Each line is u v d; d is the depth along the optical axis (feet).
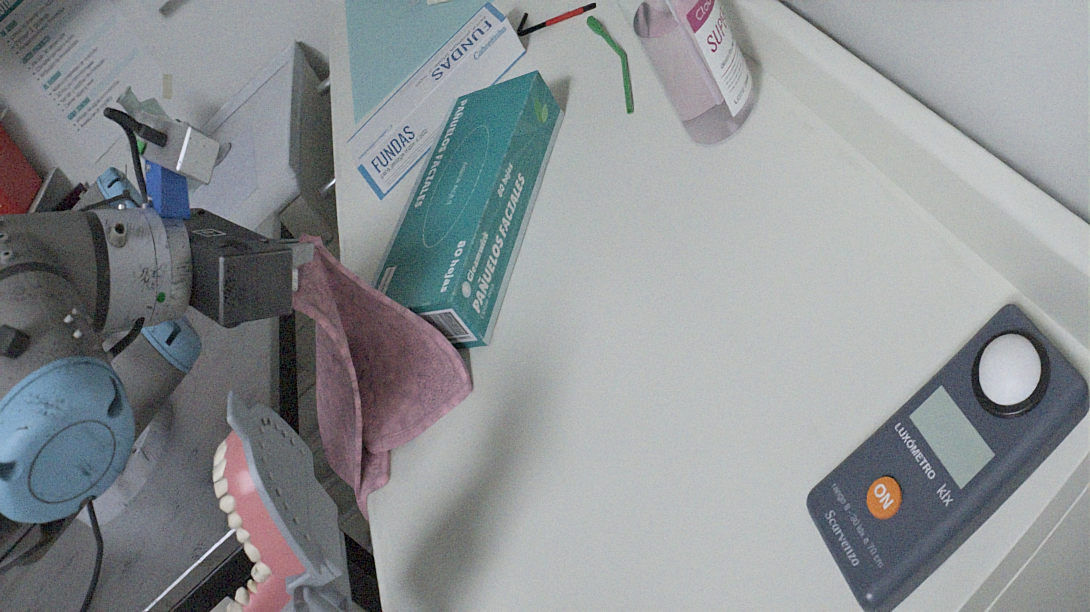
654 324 1.767
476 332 1.911
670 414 1.578
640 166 2.180
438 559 1.532
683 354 1.673
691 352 1.668
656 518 1.419
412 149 2.708
